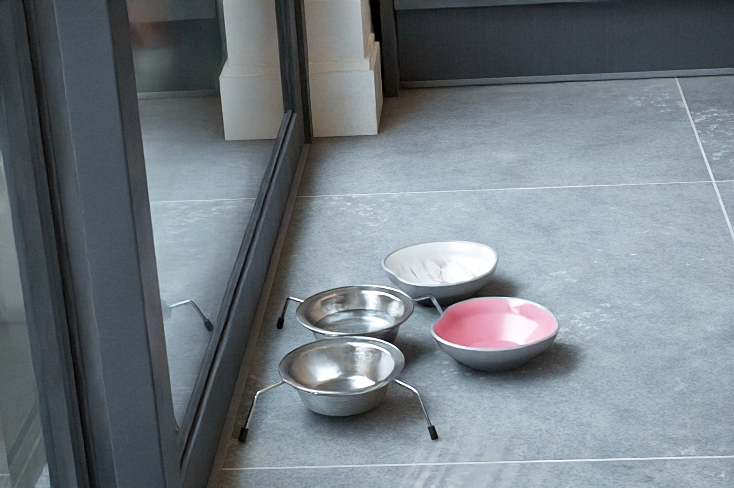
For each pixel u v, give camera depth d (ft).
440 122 9.293
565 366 6.512
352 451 6.006
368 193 8.356
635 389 6.305
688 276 7.212
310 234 7.909
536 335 6.618
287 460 5.976
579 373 6.451
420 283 7.257
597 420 6.105
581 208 8.001
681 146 8.704
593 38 9.723
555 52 9.766
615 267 7.346
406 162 8.735
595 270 7.329
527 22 9.710
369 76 9.055
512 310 6.738
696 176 8.296
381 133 9.183
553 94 9.627
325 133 9.186
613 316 6.895
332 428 6.171
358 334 6.454
